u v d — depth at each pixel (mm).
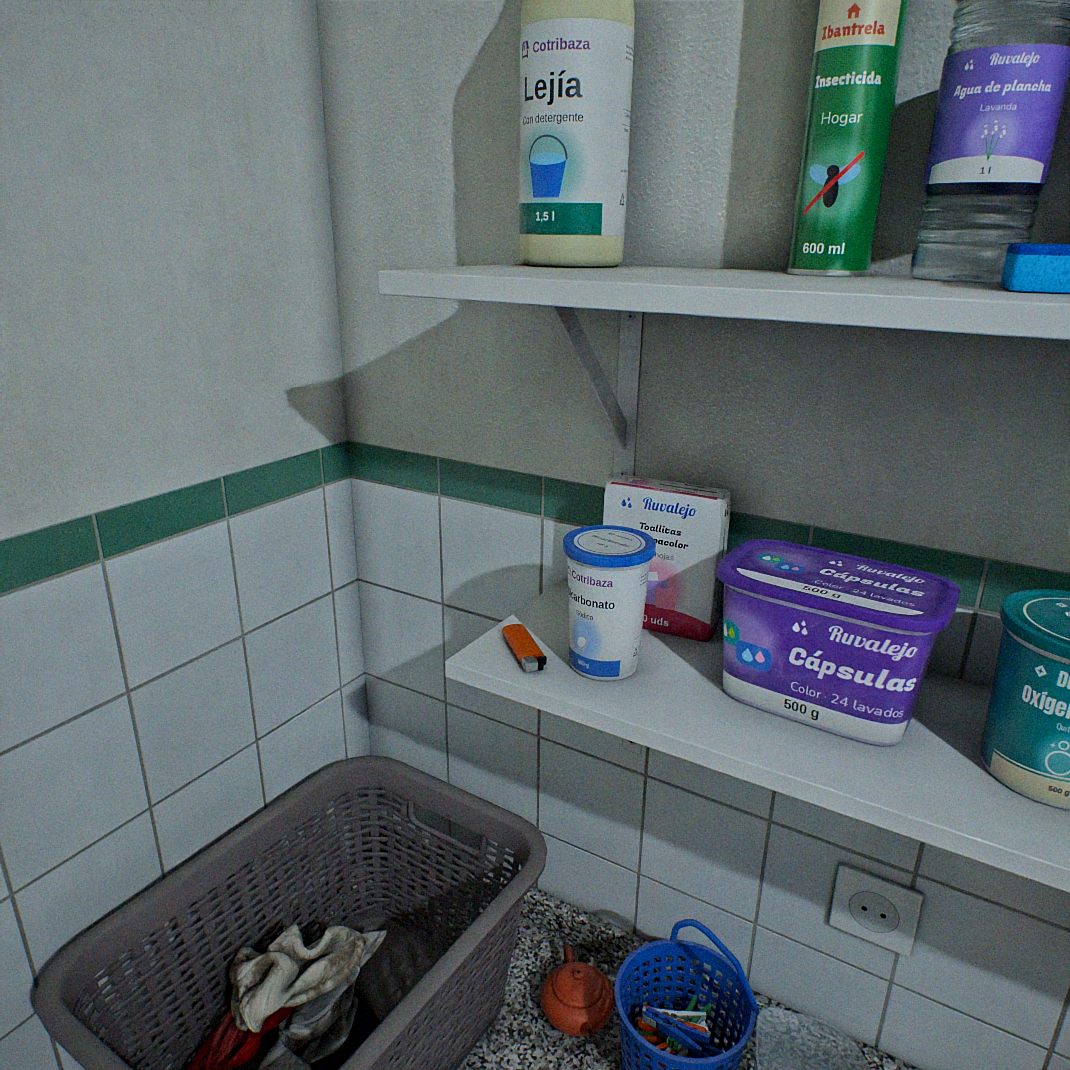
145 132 753
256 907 975
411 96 859
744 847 927
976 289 504
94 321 747
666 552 788
